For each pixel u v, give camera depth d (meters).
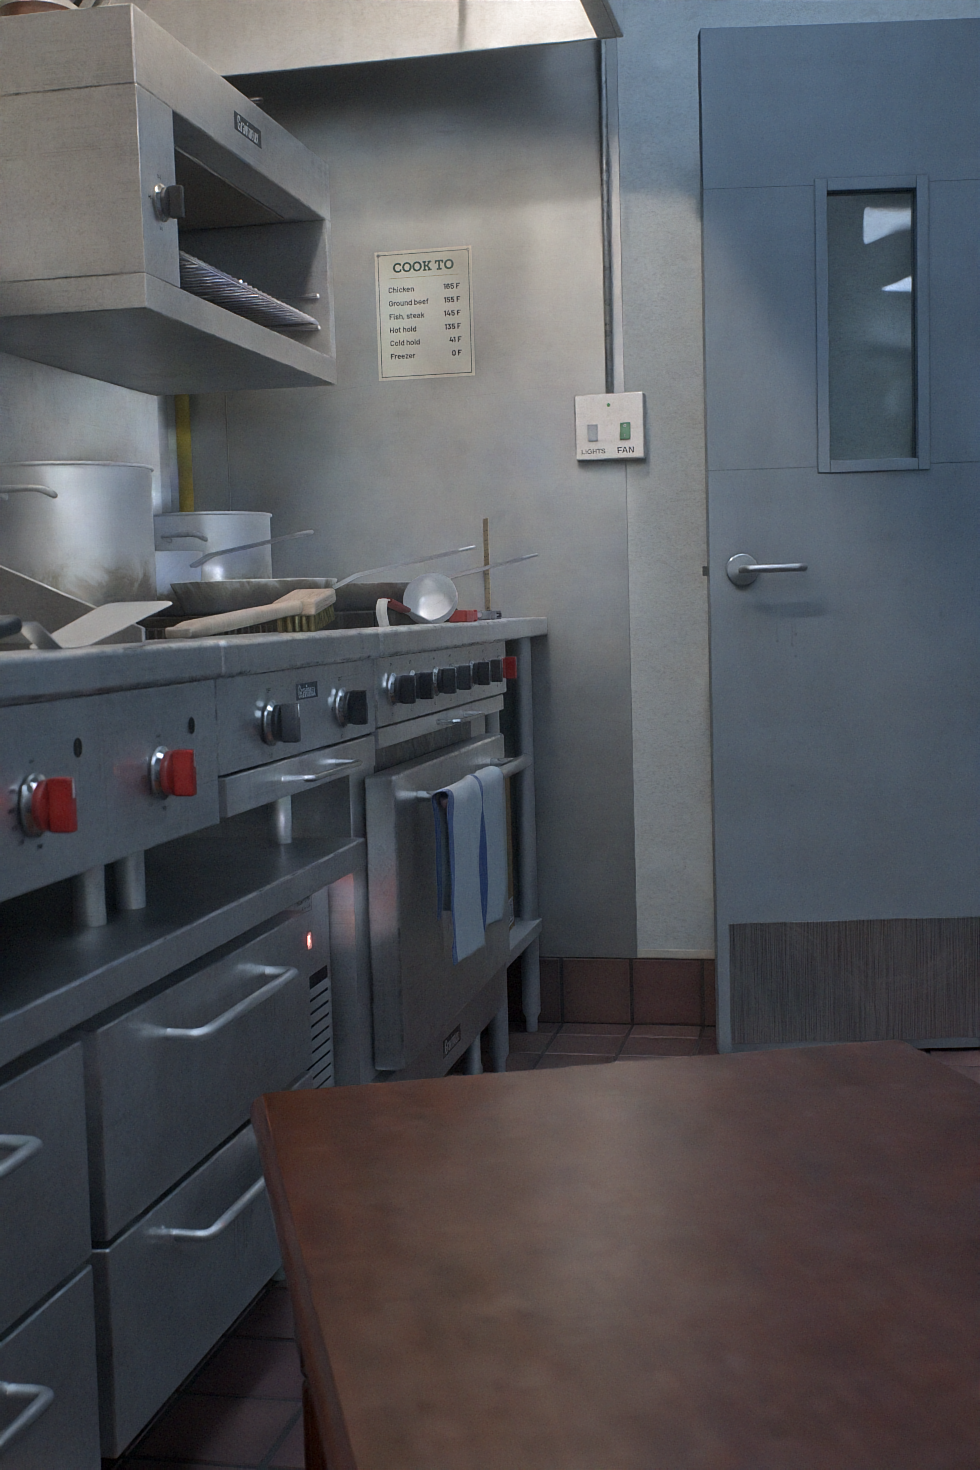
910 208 3.544
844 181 3.371
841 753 3.461
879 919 3.485
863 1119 1.423
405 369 3.788
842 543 3.429
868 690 3.451
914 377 3.429
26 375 2.870
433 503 3.803
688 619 3.708
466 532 3.792
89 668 1.479
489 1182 1.294
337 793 2.434
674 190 3.641
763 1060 1.612
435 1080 1.576
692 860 3.749
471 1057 3.315
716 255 3.386
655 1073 1.578
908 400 3.575
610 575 3.732
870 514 3.424
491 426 3.761
